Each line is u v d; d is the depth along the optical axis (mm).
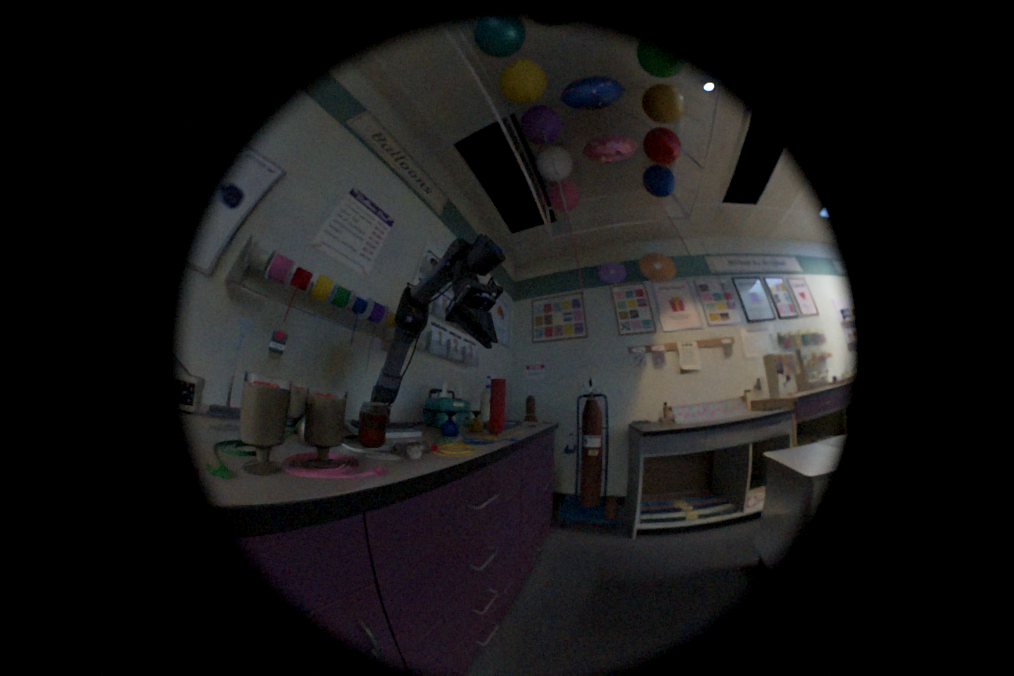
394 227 846
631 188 1271
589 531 1047
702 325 1416
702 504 829
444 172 1207
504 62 423
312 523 95
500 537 465
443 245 1238
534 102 695
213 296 167
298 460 167
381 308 679
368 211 681
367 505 159
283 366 399
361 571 127
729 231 1303
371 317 651
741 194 829
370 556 151
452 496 332
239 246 216
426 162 1007
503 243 2160
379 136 601
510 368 2136
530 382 2056
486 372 1667
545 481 954
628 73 373
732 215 1101
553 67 441
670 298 1620
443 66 406
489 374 1711
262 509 58
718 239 1441
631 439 1381
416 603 165
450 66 415
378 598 121
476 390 1502
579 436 1708
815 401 424
